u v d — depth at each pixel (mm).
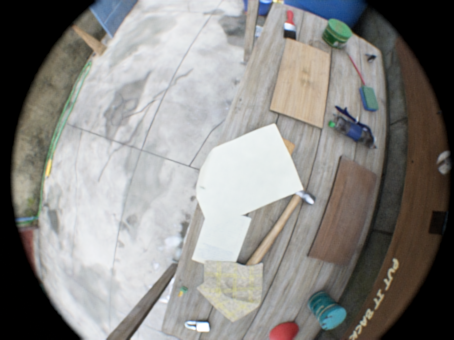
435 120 302
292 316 568
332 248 572
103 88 1487
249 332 563
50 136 1419
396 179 506
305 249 587
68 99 1489
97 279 1360
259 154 589
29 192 1218
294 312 569
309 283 578
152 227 1400
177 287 578
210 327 566
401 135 509
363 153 609
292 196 599
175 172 1429
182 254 587
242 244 589
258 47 637
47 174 1402
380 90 629
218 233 591
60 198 1414
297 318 567
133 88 1481
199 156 1436
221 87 1474
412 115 425
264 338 560
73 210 1407
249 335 562
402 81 493
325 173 604
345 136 613
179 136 1447
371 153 609
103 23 1236
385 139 616
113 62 1509
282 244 589
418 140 391
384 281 377
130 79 1489
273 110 605
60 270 1356
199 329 548
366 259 534
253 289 571
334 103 621
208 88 1474
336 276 578
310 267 582
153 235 1396
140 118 1460
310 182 602
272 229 574
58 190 1419
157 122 1456
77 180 1426
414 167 401
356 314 430
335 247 572
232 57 1496
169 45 1512
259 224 594
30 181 1220
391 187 526
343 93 625
